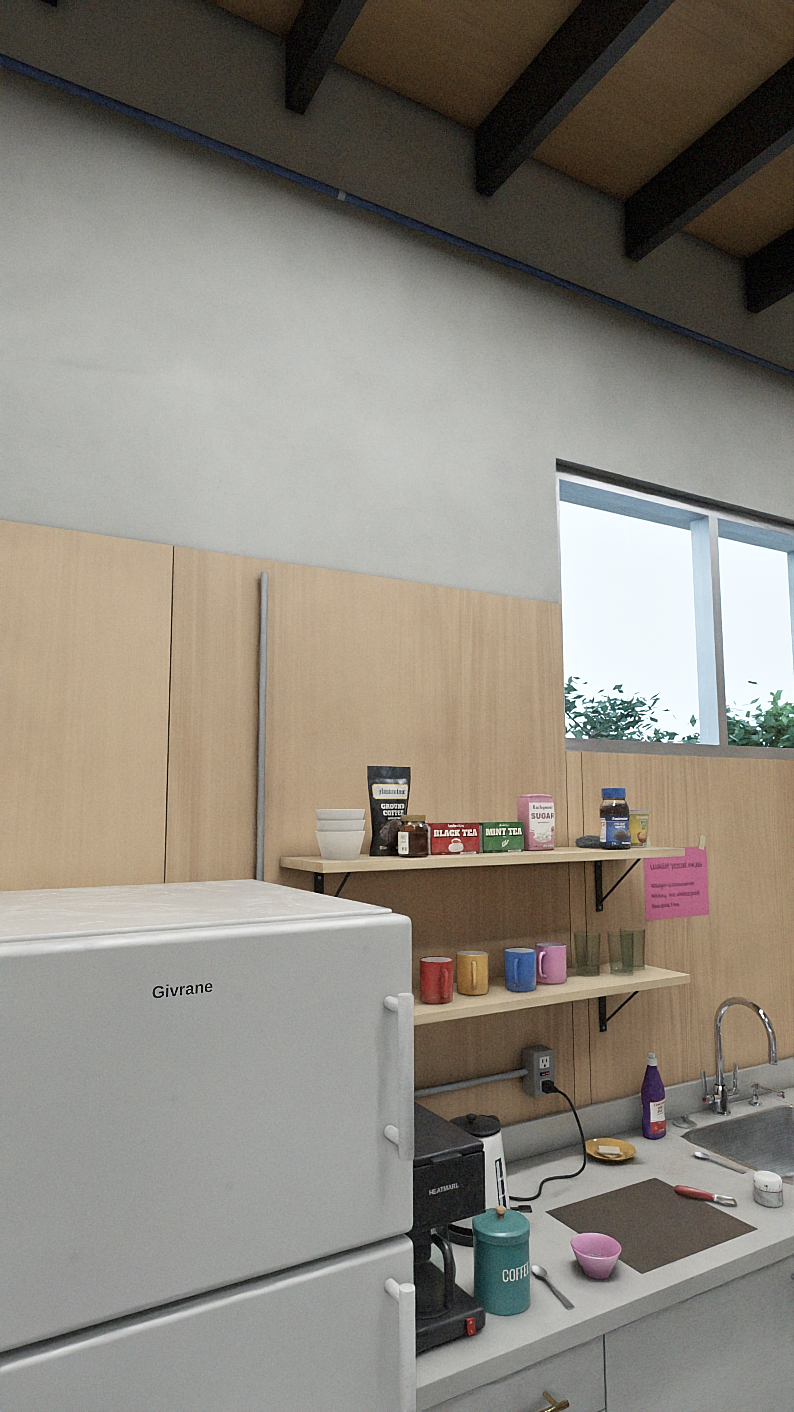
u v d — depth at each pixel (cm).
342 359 221.3
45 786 173.7
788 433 316.4
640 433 275.7
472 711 229.6
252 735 197.3
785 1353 180.3
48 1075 99.5
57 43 191.6
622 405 272.8
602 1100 238.8
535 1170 214.4
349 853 186.4
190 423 198.6
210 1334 105.8
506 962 209.2
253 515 204.3
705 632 293.1
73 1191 99.6
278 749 200.2
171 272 199.9
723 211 286.0
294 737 202.6
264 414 208.4
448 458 235.5
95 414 187.6
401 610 221.4
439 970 194.6
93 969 103.2
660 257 289.5
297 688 204.3
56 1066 100.0
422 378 233.7
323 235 222.2
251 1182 110.2
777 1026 278.7
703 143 252.8
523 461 249.2
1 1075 97.1
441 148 245.4
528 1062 223.6
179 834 186.5
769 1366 177.5
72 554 181.0
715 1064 255.7
